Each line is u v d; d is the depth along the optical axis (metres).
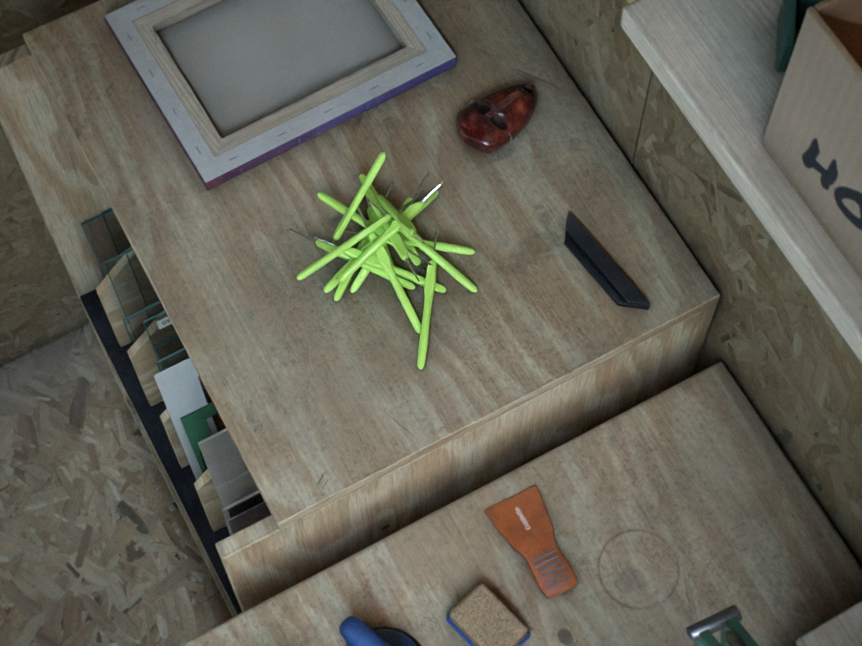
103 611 2.515
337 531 1.640
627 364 1.664
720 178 1.516
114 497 2.594
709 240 1.606
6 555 2.555
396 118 1.723
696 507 1.639
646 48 0.973
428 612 1.595
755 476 1.652
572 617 1.591
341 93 1.716
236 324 1.621
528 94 1.718
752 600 1.597
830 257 0.905
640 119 1.630
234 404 1.584
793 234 0.911
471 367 1.599
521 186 1.686
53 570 2.544
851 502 1.575
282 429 1.573
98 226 2.135
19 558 2.553
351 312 1.626
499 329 1.617
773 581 1.605
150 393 2.151
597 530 1.629
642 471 1.655
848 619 1.426
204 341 1.613
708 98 0.950
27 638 2.498
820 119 0.859
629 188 1.684
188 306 1.630
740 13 0.976
